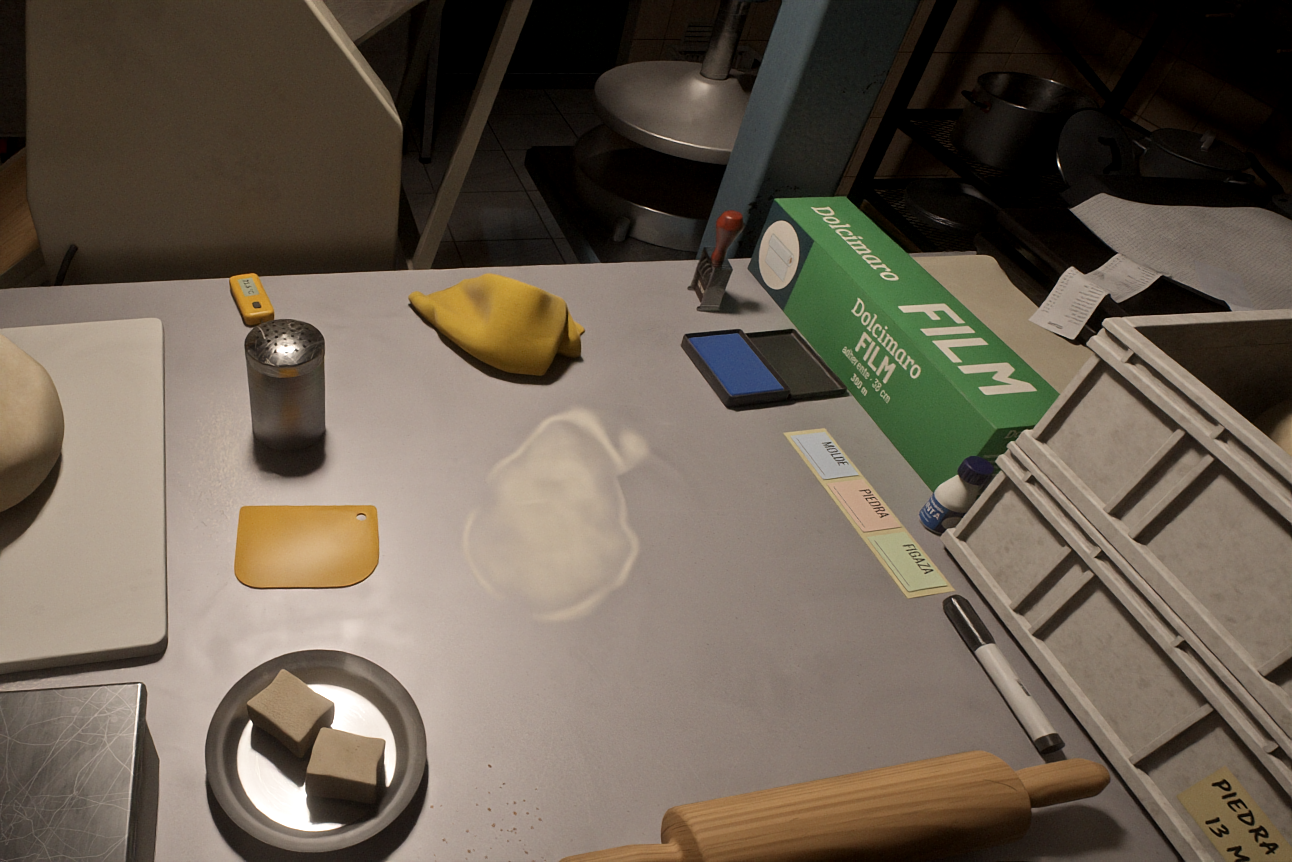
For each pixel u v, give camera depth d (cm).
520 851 54.8
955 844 52.2
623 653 65.7
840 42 96.5
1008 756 61.1
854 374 88.8
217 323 92.5
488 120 352.8
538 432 82.8
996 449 74.2
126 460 75.3
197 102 87.8
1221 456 51.2
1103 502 59.8
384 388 86.3
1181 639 54.4
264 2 82.0
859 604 70.1
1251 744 50.7
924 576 72.4
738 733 61.4
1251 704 50.5
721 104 125.0
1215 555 52.7
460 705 61.9
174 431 80.4
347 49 86.8
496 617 67.5
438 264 272.9
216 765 56.3
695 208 138.4
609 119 125.8
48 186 91.8
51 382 71.6
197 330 91.5
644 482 78.8
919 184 276.4
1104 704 61.0
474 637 66.1
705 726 61.7
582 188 134.9
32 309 92.8
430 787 57.5
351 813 55.8
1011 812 52.5
